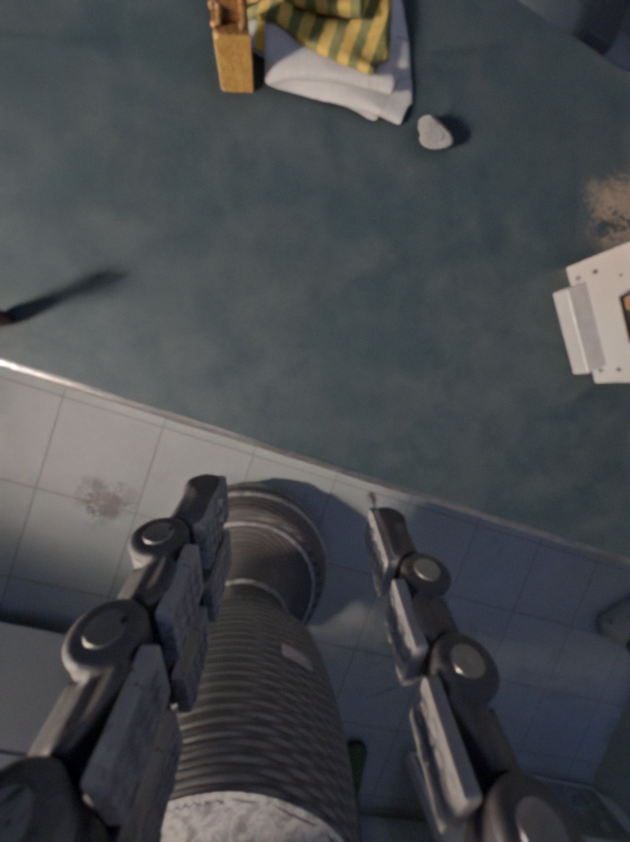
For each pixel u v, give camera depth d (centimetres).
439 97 37.7
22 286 33.6
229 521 93.2
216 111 34.4
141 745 5.8
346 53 33.2
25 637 93.2
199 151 34.6
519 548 131.4
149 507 107.8
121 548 108.0
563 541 48.0
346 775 43.0
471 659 7.8
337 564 120.3
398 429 41.6
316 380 39.3
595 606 140.6
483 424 43.3
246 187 35.7
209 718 39.2
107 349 35.5
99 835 5.9
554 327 43.2
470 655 7.9
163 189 34.5
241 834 33.7
